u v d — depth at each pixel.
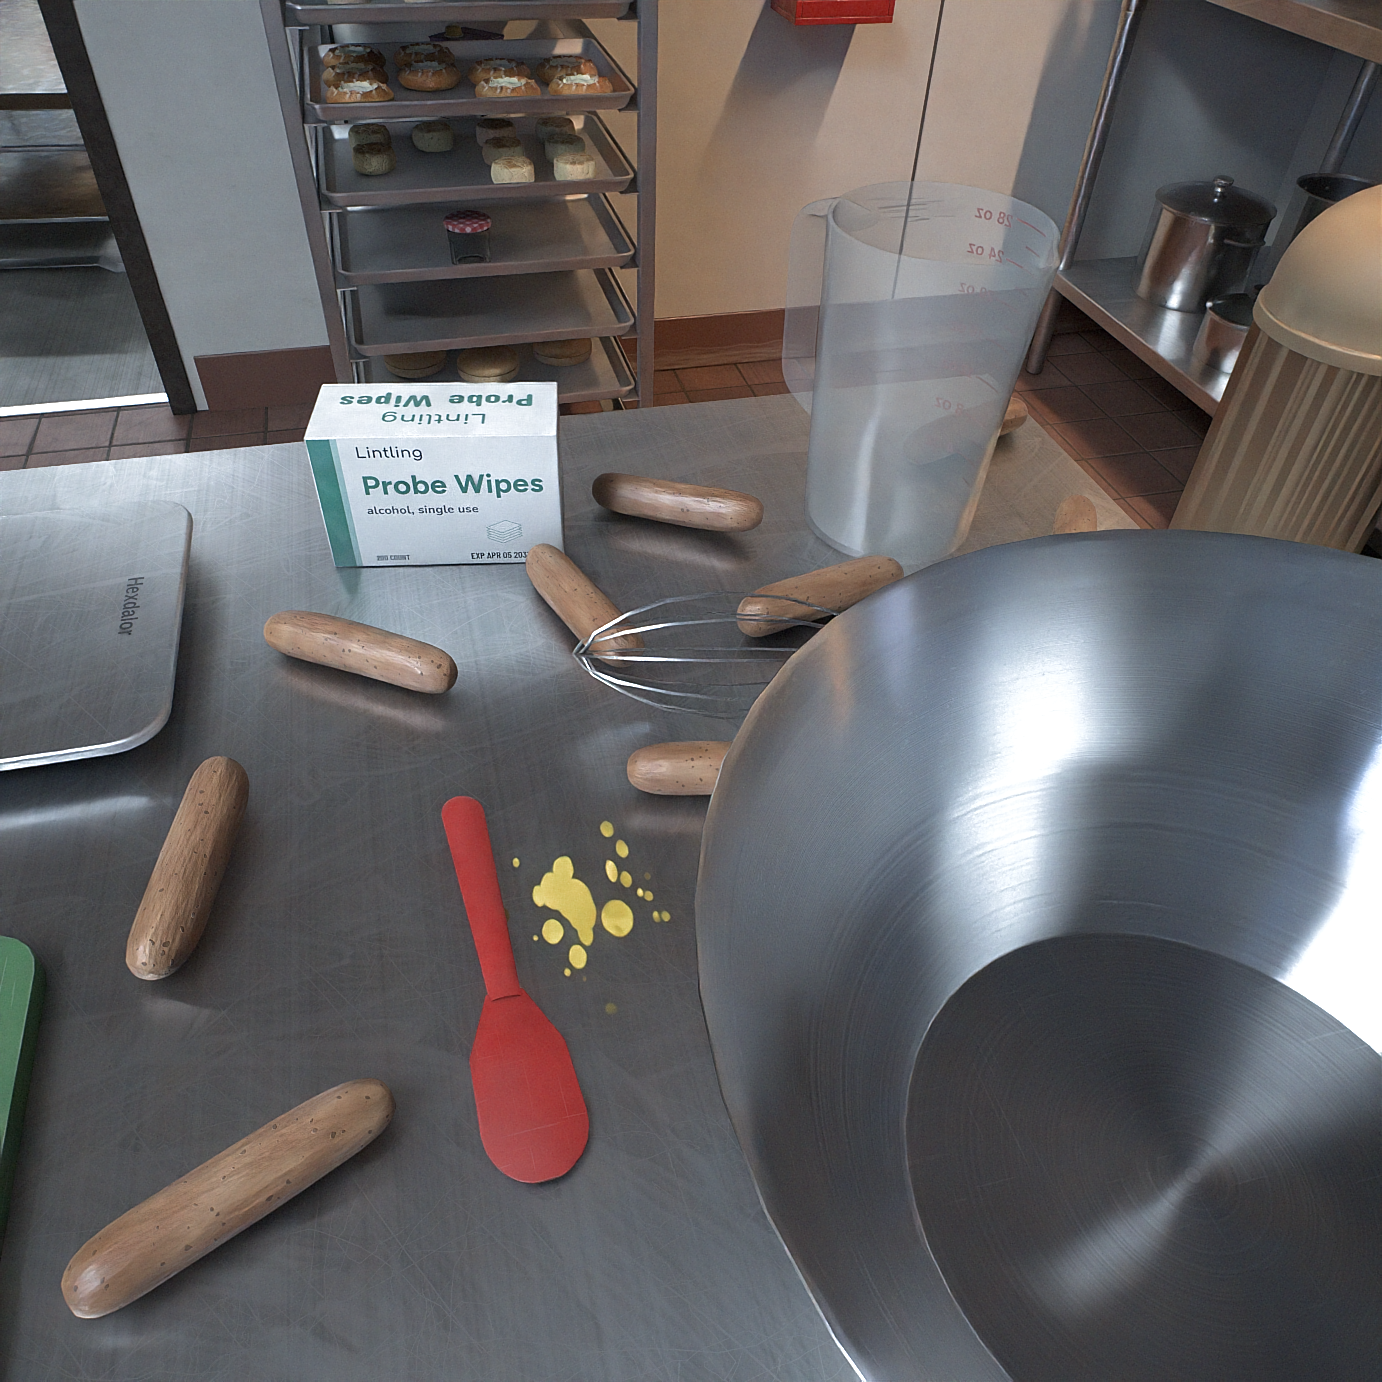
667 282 2.457
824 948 0.306
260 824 0.397
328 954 0.358
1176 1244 0.296
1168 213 2.234
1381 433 1.464
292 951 0.358
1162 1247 0.295
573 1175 0.307
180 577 0.474
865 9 2.035
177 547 0.489
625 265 1.713
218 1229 0.279
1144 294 2.345
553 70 1.605
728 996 0.225
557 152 1.685
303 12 1.370
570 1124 0.315
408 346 1.698
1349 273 1.378
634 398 1.865
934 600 0.319
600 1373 0.272
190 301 2.222
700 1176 0.308
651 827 0.402
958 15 2.228
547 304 1.860
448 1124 0.317
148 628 0.448
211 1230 0.278
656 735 0.437
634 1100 0.324
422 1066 0.330
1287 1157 0.315
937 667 0.328
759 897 0.266
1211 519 1.661
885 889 0.332
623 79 1.577
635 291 2.452
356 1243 0.292
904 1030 0.332
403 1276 0.287
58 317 2.700
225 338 2.291
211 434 2.317
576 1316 0.281
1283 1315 0.284
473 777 0.417
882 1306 0.241
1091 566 0.335
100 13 1.866
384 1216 0.298
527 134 1.813
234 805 0.383
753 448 0.604
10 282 2.841
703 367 2.619
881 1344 0.206
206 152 2.049
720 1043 0.205
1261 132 2.583
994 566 0.326
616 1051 0.336
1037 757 0.357
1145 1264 0.292
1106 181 2.566
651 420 0.623
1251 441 1.558
